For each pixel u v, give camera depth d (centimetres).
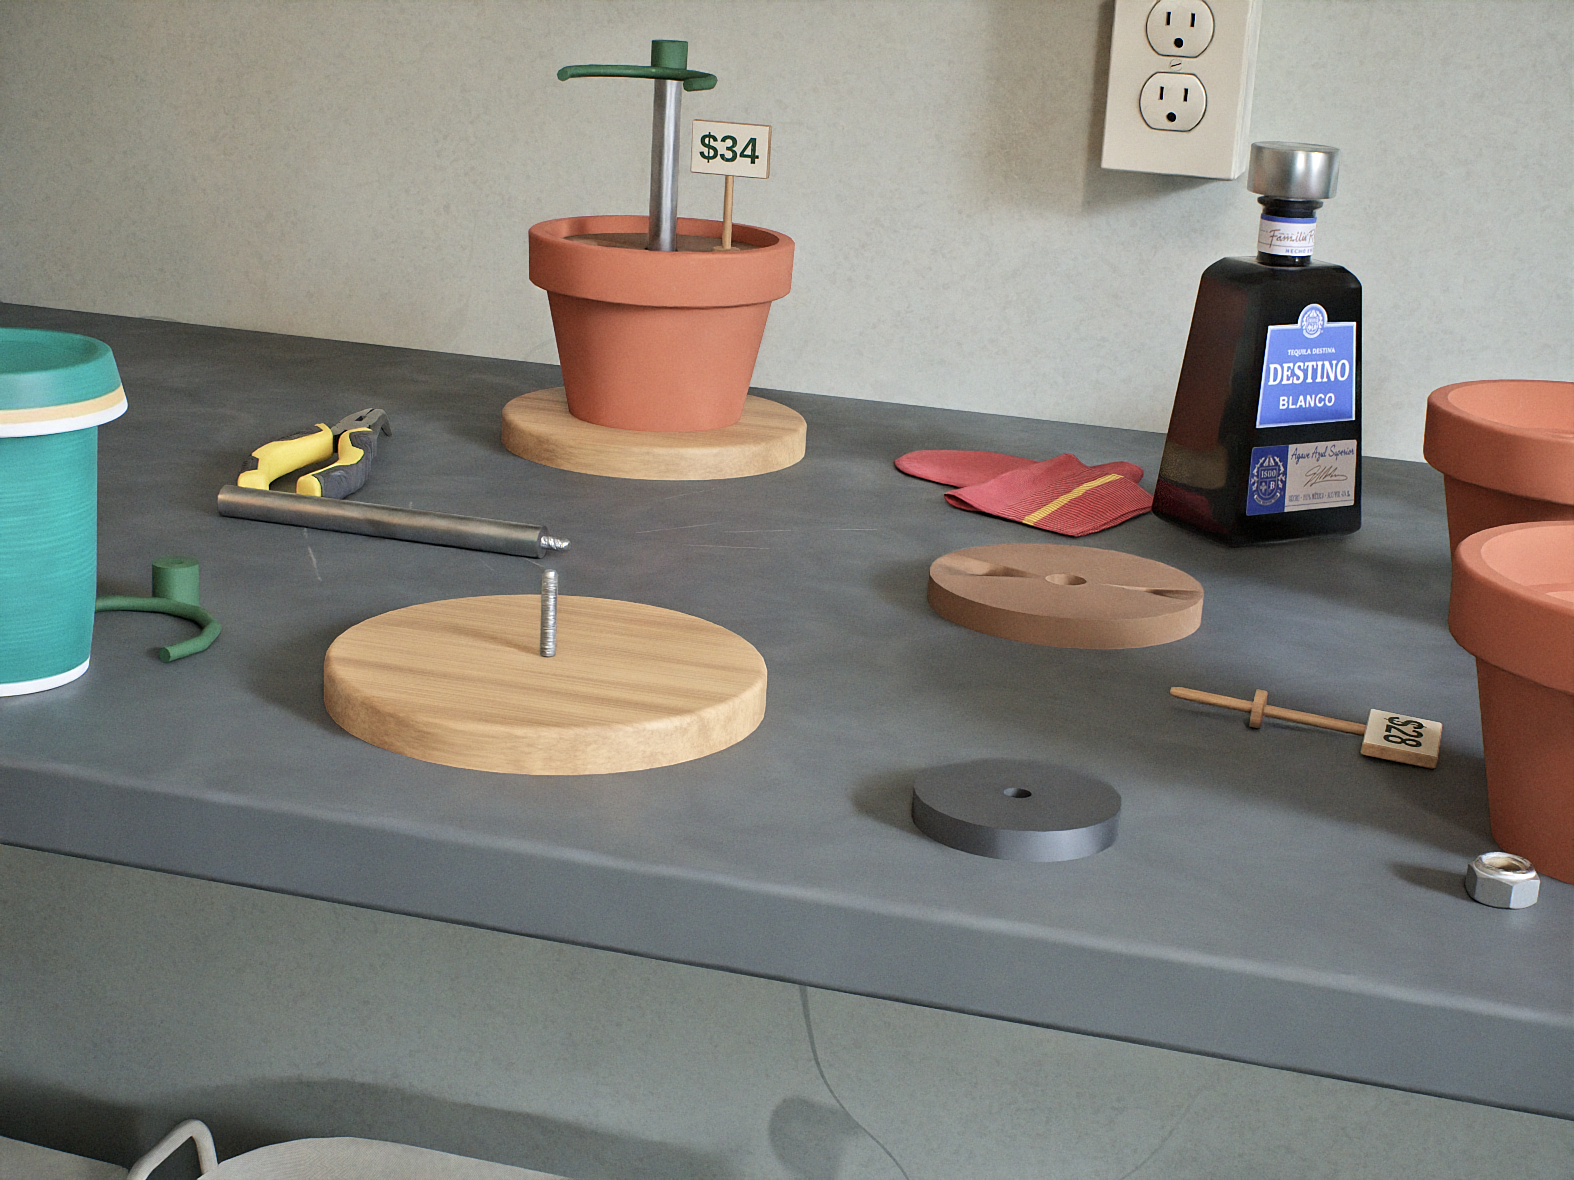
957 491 119.0
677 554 108.6
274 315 154.4
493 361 147.2
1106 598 101.2
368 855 77.8
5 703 85.7
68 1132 175.0
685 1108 160.4
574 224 129.3
